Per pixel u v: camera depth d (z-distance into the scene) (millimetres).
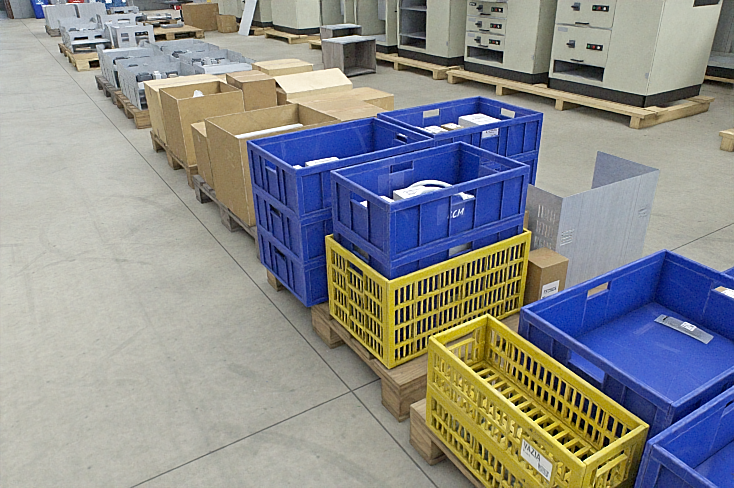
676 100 4719
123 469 1571
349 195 1653
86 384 1892
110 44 8000
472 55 6118
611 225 2060
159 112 3766
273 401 1798
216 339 2099
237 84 3560
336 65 6552
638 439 1089
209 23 11217
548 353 1326
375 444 1630
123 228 2995
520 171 1706
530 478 1150
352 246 1729
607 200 1989
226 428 1699
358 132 2309
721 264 2508
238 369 1943
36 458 1613
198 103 3335
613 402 1150
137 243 2831
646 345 1486
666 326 1558
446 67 6384
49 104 5692
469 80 6239
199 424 1717
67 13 10986
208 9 11111
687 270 1556
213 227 2980
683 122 4563
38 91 6289
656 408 1100
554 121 4681
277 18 9780
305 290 1966
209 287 2434
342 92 3513
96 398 1830
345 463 1571
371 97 3370
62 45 8677
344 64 6912
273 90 3589
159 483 1526
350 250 1758
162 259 2673
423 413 1536
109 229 2988
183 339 2104
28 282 2509
